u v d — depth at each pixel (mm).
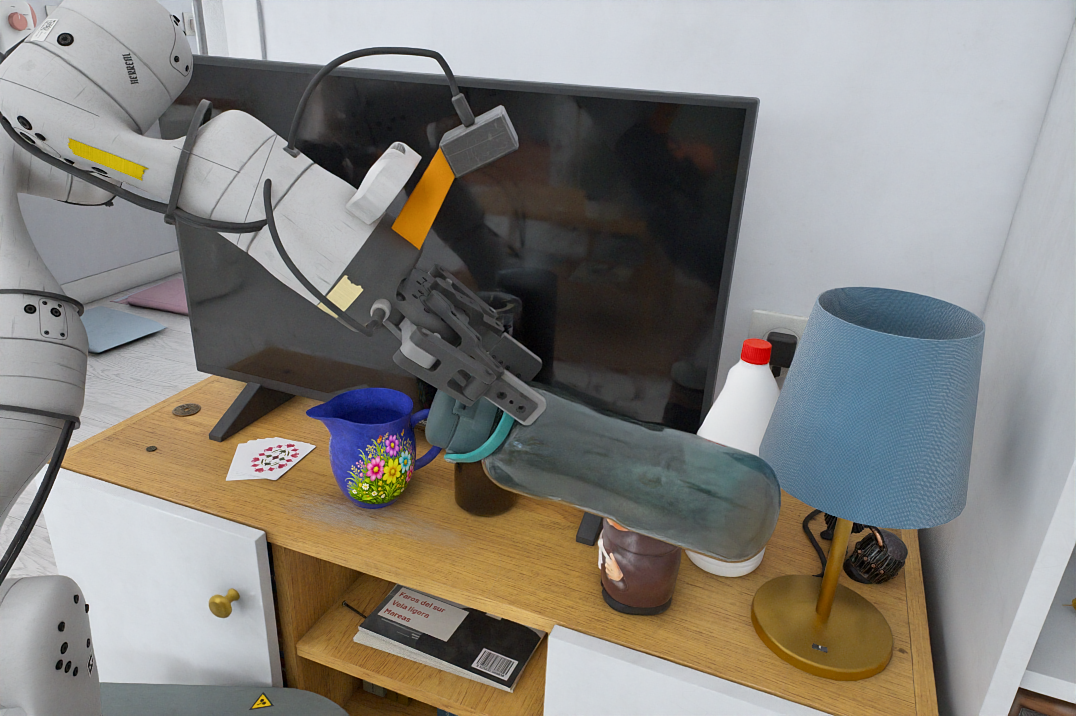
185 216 435
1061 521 526
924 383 562
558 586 779
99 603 989
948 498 596
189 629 935
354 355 977
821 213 891
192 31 3073
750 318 967
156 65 427
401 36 1006
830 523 829
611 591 744
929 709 659
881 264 887
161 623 953
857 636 711
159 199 3082
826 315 599
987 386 771
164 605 937
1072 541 528
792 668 693
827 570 711
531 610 745
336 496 907
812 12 822
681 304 788
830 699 663
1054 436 554
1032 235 720
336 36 1041
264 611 869
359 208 452
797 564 829
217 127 431
